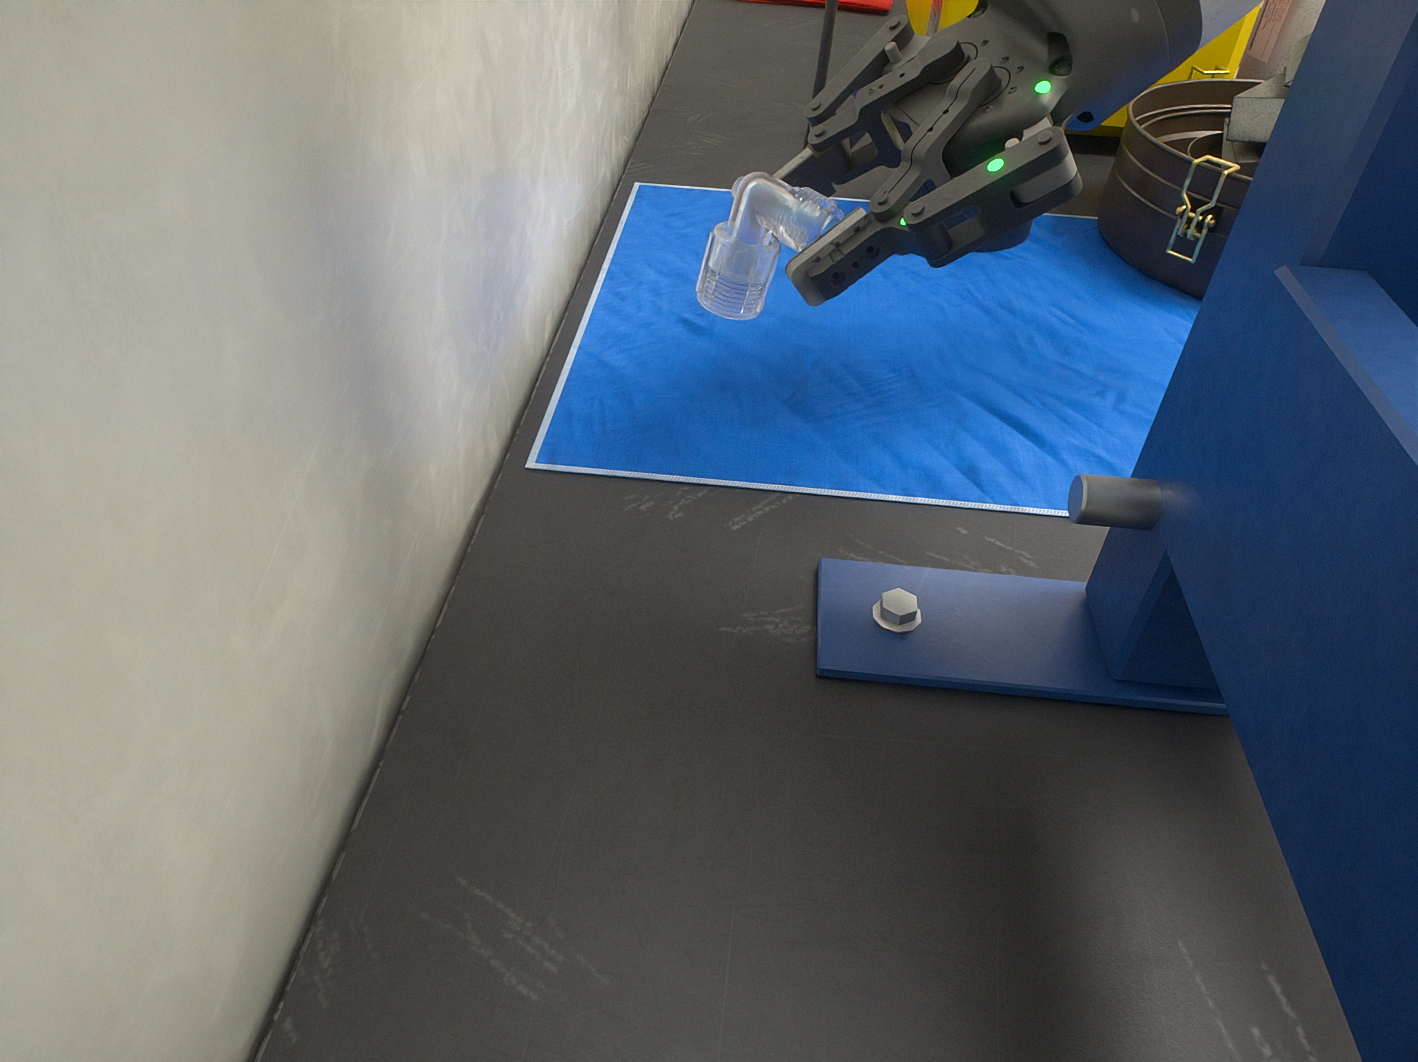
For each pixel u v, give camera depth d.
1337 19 0.246
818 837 0.314
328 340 0.274
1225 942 0.292
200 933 0.235
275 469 0.250
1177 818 0.324
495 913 0.291
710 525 0.426
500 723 0.342
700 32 1.000
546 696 0.352
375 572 0.324
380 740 0.343
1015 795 0.328
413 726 0.340
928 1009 0.274
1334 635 0.210
